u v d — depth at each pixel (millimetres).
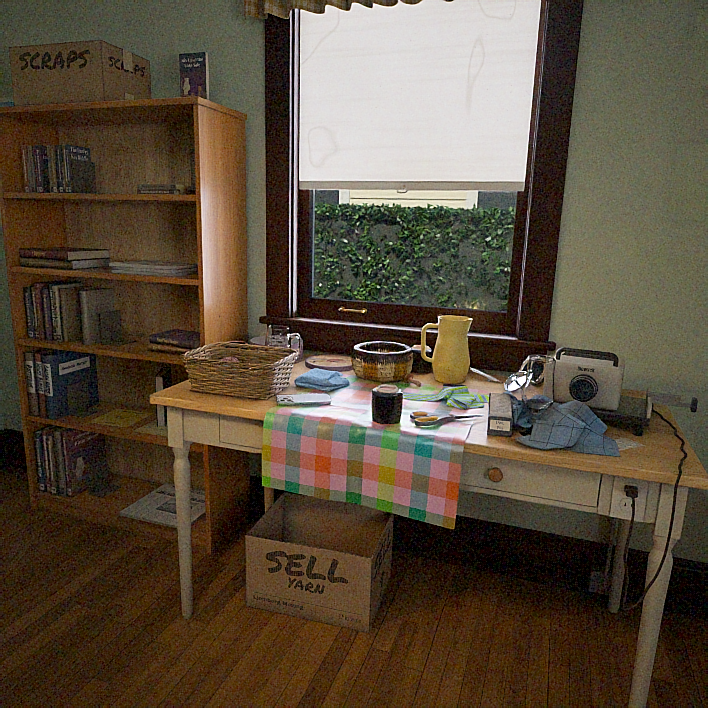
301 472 1476
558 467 1318
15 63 2035
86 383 2454
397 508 1401
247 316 2246
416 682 1593
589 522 1978
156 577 2026
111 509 2317
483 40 1808
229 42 2081
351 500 1452
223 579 2025
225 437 1619
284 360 1631
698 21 1603
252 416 1522
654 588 1297
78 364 2408
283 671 1619
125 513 2258
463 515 2131
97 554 2153
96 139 2320
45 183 2178
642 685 1353
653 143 1696
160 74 2200
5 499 2548
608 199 1765
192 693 1535
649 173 1714
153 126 2220
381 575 1888
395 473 1387
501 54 1799
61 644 1696
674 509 1190
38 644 1694
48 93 2017
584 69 1719
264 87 2069
